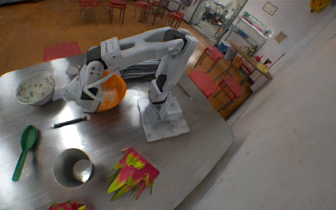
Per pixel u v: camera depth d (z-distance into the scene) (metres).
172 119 0.346
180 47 0.182
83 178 0.204
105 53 0.137
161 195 0.254
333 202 0.051
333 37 0.404
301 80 0.442
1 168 0.115
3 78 0.193
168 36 0.181
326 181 0.074
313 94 0.253
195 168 0.330
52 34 1.241
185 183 0.294
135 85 0.414
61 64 0.326
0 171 0.111
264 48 2.585
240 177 0.241
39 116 0.218
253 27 2.376
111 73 0.165
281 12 1.889
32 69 0.262
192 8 3.635
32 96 0.221
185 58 0.211
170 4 4.221
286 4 1.716
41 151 0.186
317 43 0.732
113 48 0.145
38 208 0.125
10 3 1.136
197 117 0.448
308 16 1.483
